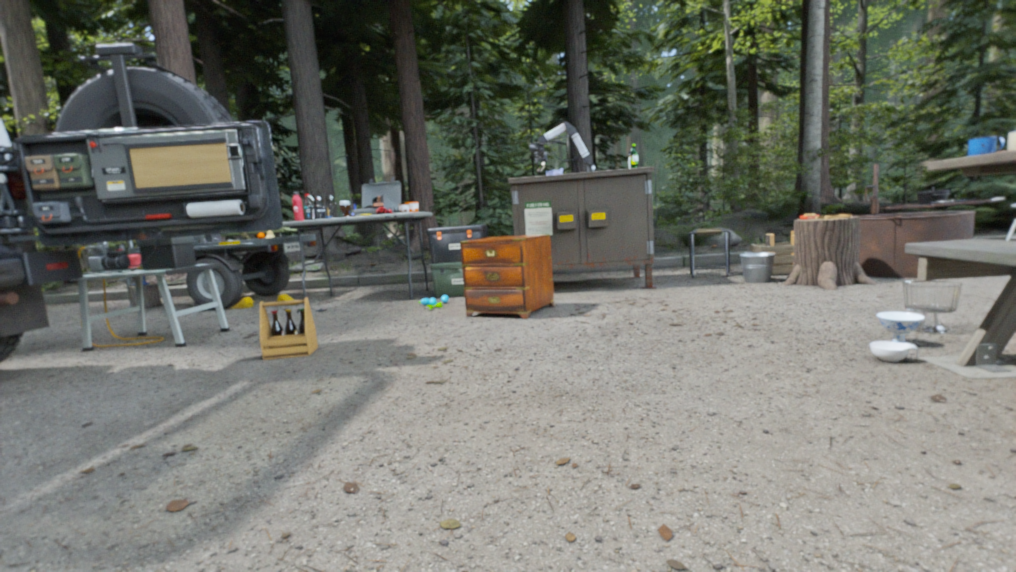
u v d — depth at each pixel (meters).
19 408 2.051
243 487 1.265
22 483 1.378
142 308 3.465
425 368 2.191
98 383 2.341
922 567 0.832
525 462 1.286
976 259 1.497
